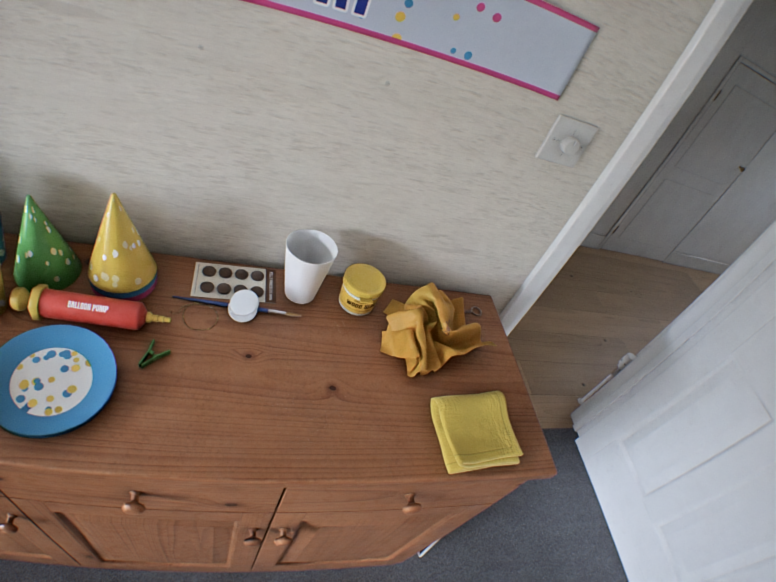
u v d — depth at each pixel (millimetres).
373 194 794
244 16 556
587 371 2189
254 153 706
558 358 2192
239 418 629
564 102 704
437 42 610
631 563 1445
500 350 891
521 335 2229
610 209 2886
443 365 819
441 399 728
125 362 630
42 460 498
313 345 762
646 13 605
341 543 962
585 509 1622
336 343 780
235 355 700
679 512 1315
